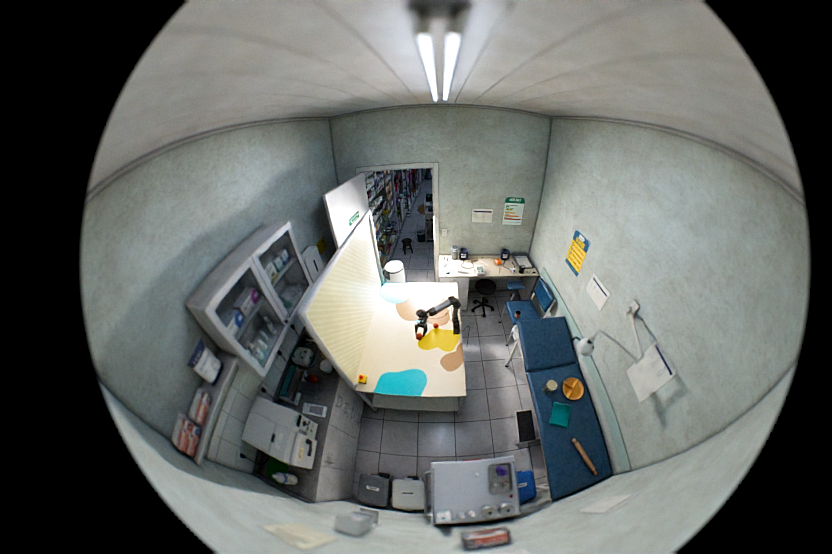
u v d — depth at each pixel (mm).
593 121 1369
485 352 2721
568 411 1369
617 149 1173
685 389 513
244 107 550
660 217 873
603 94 659
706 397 331
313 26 219
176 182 408
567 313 2102
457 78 945
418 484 1118
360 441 1672
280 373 1324
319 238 2207
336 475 1013
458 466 972
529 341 1966
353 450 1444
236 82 286
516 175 2583
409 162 2478
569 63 459
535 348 1915
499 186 2677
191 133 384
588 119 1431
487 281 3184
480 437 1782
